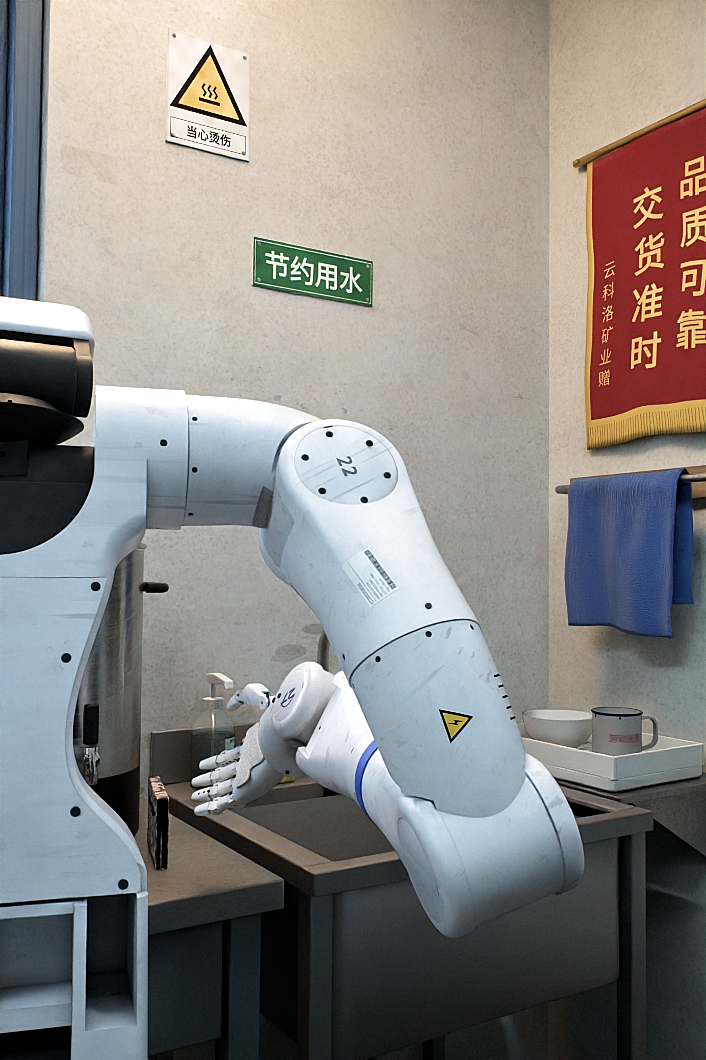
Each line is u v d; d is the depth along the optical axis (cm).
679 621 184.8
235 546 174.4
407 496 67.9
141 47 167.6
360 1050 122.7
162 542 167.1
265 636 177.1
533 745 176.2
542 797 58.4
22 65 160.3
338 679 88.6
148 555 165.7
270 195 180.3
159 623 166.4
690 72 186.4
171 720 167.1
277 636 178.4
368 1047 123.3
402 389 195.0
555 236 215.9
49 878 60.7
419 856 58.9
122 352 164.3
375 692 60.5
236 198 176.5
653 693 189.5
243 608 174.9
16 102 159.6
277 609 178.6
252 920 115.4
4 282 160.7
